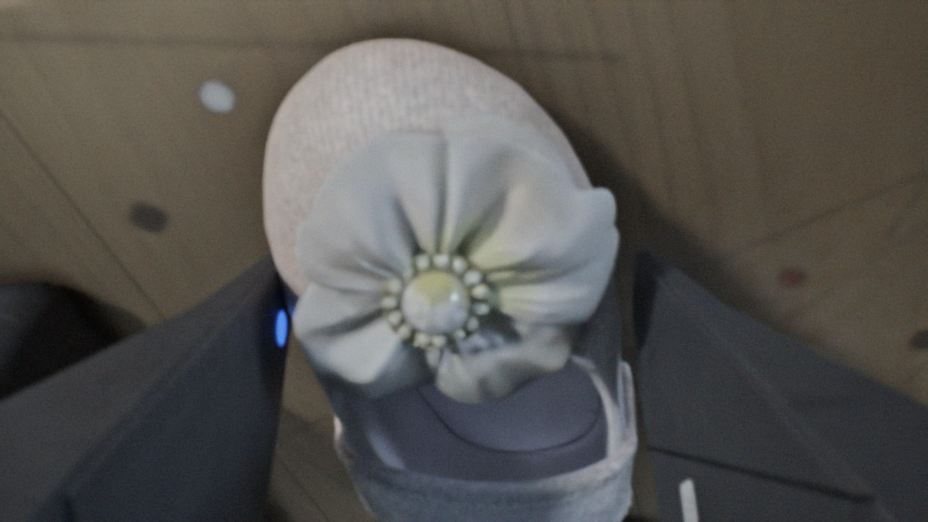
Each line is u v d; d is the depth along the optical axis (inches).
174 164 5.23
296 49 4.59
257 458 4.39
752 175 5.06
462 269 3.95
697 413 3.89
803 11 4.27
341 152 4.07
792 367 3.34
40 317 5.68
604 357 4.77
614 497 5.08
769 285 5.75
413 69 4.04
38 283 5.87
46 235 5.75
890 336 6.08
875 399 3.06
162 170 5.27
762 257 5.56
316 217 3.82
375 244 3.71
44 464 2.60
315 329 4.13
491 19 4.40
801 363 3.38
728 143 4.90
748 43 4.42
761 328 3.76
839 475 2.58
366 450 5.52
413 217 3.84
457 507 4.90
